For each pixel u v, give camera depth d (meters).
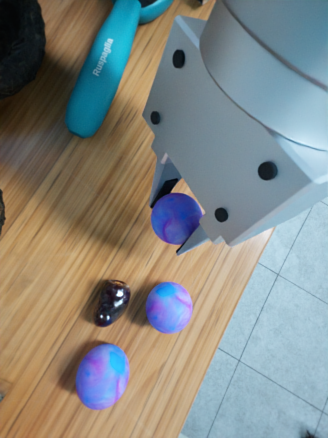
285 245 1.210
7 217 0.207
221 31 0.079
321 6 0.057
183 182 0.230
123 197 0.221
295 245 1.217
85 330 0.210
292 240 1.217
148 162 0.226
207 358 0.223
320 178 0.075
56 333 0.207
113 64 0.205
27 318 0.205
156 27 0.235
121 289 0.197
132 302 0.217
